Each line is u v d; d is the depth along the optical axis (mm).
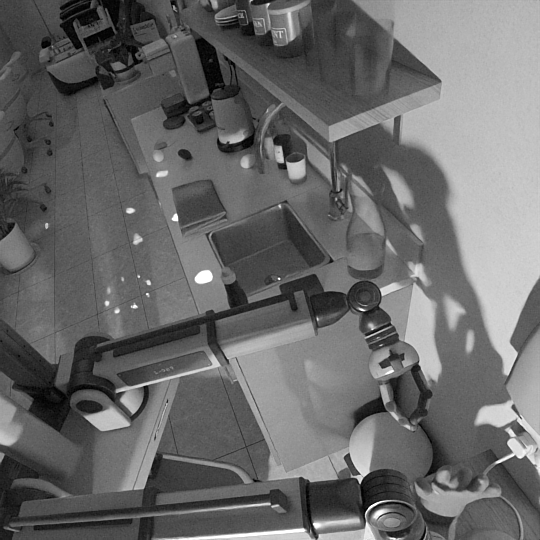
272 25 777
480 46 504
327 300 737
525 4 424
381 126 814
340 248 1027
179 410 1935
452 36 541
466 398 924
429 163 714
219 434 1804
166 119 1773
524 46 447
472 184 629
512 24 449
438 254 807
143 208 3117
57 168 4068
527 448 660
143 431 912
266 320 755
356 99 630
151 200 3156
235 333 761
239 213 1231
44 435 816
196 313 2286
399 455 1173
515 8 437
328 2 801
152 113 1912
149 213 3049
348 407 1335
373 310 724
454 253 752
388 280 925
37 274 2979
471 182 630
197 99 1767
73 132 4577
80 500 634
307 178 1247
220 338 767
